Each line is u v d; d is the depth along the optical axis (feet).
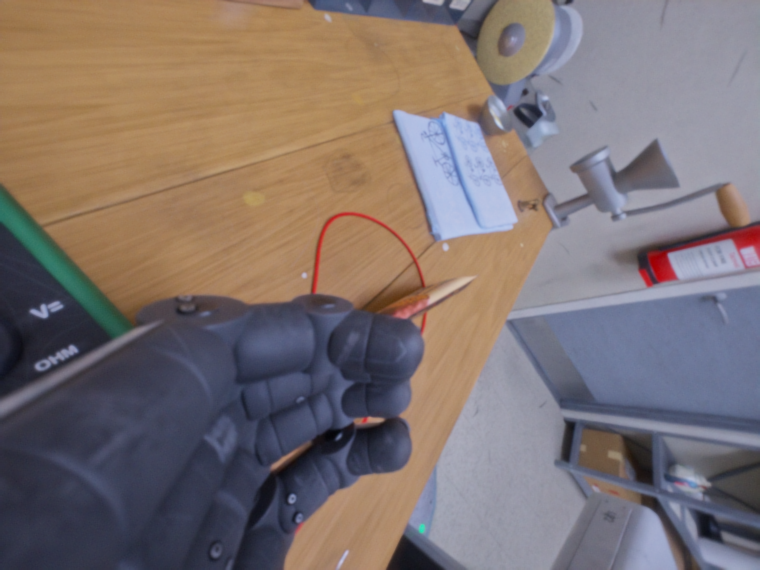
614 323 5.051
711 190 1.369
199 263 0.571
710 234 3.223
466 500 4.379
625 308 4.791
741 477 4.954
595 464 5.683
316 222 0.763
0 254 0.351
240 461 0.262
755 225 2.973
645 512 1.172
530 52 1.764
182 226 0.571
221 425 0.203
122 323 0.411
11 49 0.491
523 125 3.019
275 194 0.713
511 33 1.742
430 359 0.874
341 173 0.865
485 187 1.312
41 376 0.344
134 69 0.598
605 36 3.109
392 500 0.677
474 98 1.632
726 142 3.001
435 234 1.033
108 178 0.521
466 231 1.131
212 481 0.178
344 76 0.998
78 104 0.525
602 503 1.254
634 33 2.975
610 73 3.238
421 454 0.761
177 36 0.674
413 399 0.794
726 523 5.682
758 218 3.160
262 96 0.770
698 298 4.090
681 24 2.770
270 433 0.298
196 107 0.654
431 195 1.047
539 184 1.889
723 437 4.714
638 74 3.113
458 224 1.114
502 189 1.383
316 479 0.327
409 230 0.980
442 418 0.838
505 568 4.472
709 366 4.496
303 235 0.729
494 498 4.739
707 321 4.179
